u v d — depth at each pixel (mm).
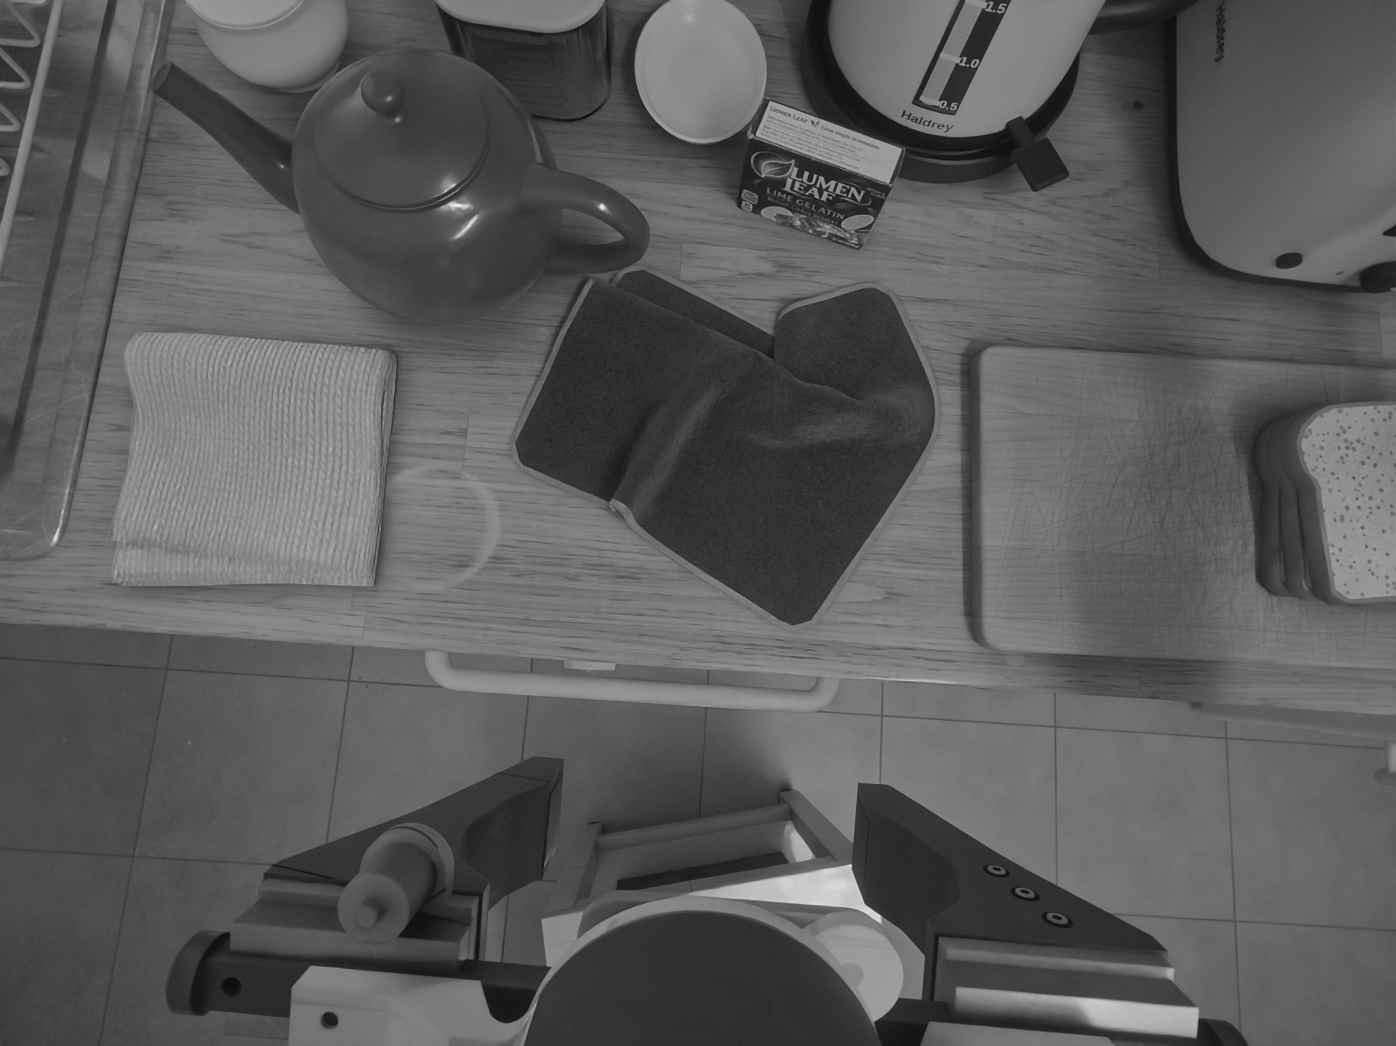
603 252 450
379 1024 126
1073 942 142
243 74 473
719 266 501
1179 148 507
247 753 1301
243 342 461
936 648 465
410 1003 124
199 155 500
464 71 395
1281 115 424
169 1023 1229
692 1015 91
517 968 136
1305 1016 1296
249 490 450
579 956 114
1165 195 522
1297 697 469
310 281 489
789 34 531
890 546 474
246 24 442
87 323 474
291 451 453
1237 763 1361
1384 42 367
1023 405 474
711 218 506
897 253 507
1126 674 467
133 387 445
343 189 373
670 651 459
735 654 460
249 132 413
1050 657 467
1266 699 468
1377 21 369
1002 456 468
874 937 119
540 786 201
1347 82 386
